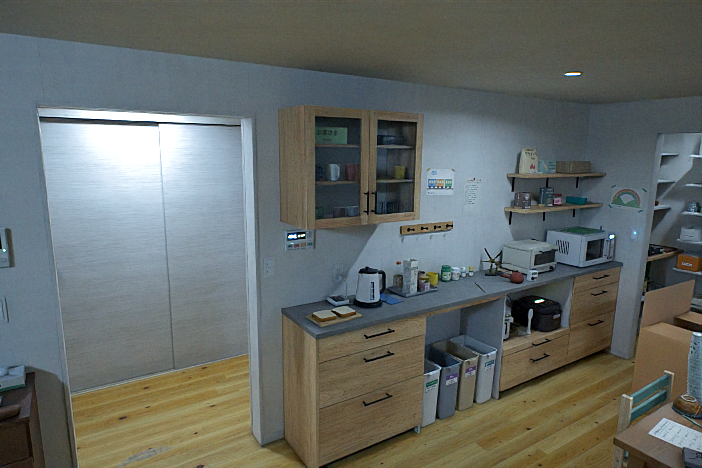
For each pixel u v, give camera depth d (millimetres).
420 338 2796
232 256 3848
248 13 1519
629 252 3972
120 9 1495
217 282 3814
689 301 3535
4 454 1724
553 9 1430
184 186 3540
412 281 2989
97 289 3355
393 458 2712
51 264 2046
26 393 1898
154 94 2168
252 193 2528
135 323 3541
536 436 2943
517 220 3836
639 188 3855
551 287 3841
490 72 2566
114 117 3182
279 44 1959
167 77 2187
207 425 3008
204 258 3720
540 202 3811
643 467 1783
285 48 2035
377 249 3064
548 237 4011
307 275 2798
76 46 1970
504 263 3706
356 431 2634
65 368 2146
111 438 2859
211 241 3728
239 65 2363
